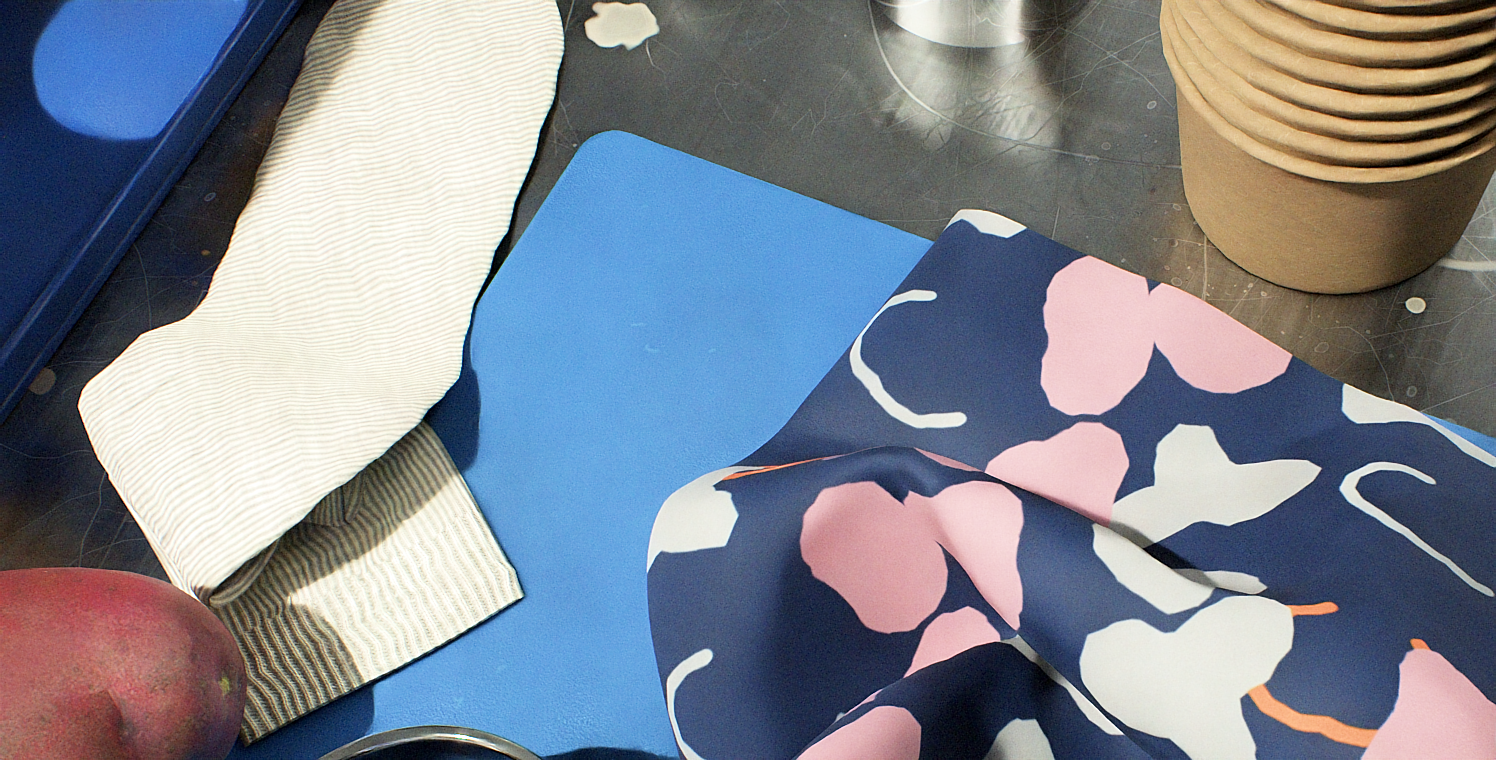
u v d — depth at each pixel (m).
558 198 0.499
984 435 0.451
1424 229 0.458
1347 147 0.419
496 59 0.521
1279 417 0.454
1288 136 0.422
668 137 0.512
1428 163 0.426
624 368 0.476
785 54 0.522
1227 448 0.451
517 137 0.509
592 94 0.519
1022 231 0.474
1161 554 0.423
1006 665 0.412
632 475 0.463
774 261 0.488
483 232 0.495
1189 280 0.484
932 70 0.517
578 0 0.533
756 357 0.475
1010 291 0.466
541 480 0.463
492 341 0.481
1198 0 0.410
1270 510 0.421
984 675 0.404
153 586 0.404
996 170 0.502
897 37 0.523
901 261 0.486
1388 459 0.431
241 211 0.507
